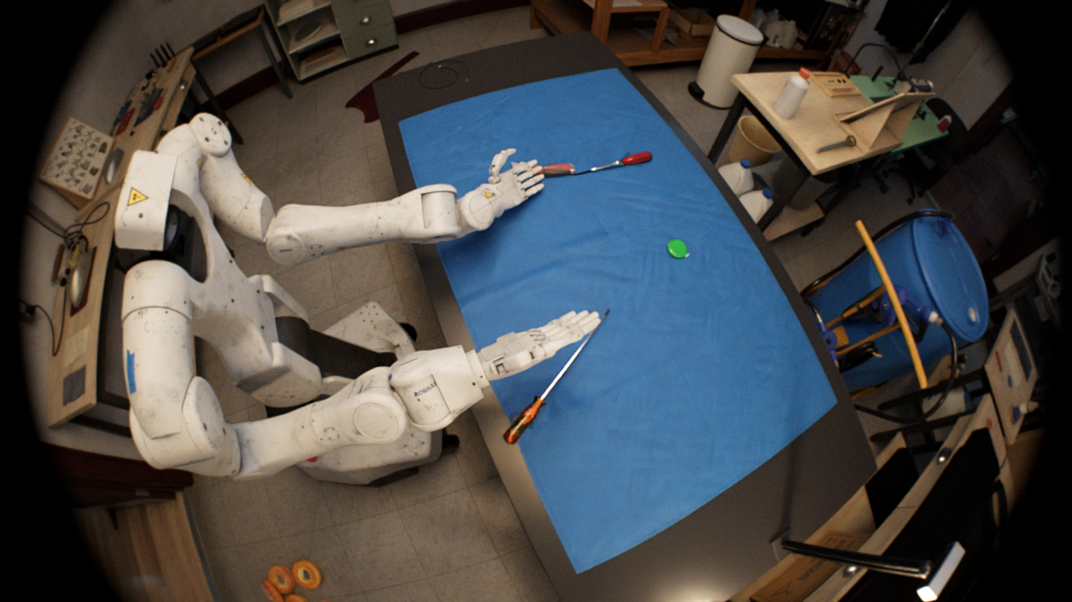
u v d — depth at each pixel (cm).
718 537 66.5
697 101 228.3
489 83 115.7
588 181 99.9
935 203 217.1
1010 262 148.5
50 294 65.8
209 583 103.2
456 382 51.7
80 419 65.4
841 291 123.3
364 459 105.2
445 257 89.9
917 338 80.5
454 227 71.0
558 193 97.9
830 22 214.3
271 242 61.0
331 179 192.9
